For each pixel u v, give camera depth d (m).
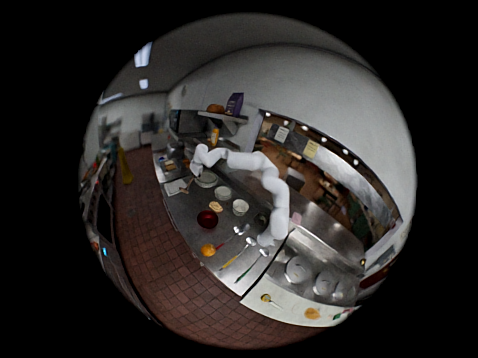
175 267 0.806
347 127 0.368
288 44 0.238
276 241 0.743
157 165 1.034
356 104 0.247
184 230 0.596
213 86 0.915
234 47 0.438
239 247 0.633
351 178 0.416
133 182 1.477
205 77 0.948
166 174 0.938
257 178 0.976
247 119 0.802
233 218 0.833
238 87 0.737
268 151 6.862
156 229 1.099
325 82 0.319
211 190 1.025
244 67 0.602
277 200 0.494
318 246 0.661
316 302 0.231
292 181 2.213
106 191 0.593
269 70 0.505
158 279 0.511
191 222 0.670
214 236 0.648
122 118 1.371
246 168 0.485
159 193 1.661
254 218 0.891
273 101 0.618
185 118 0.896
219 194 0.946
